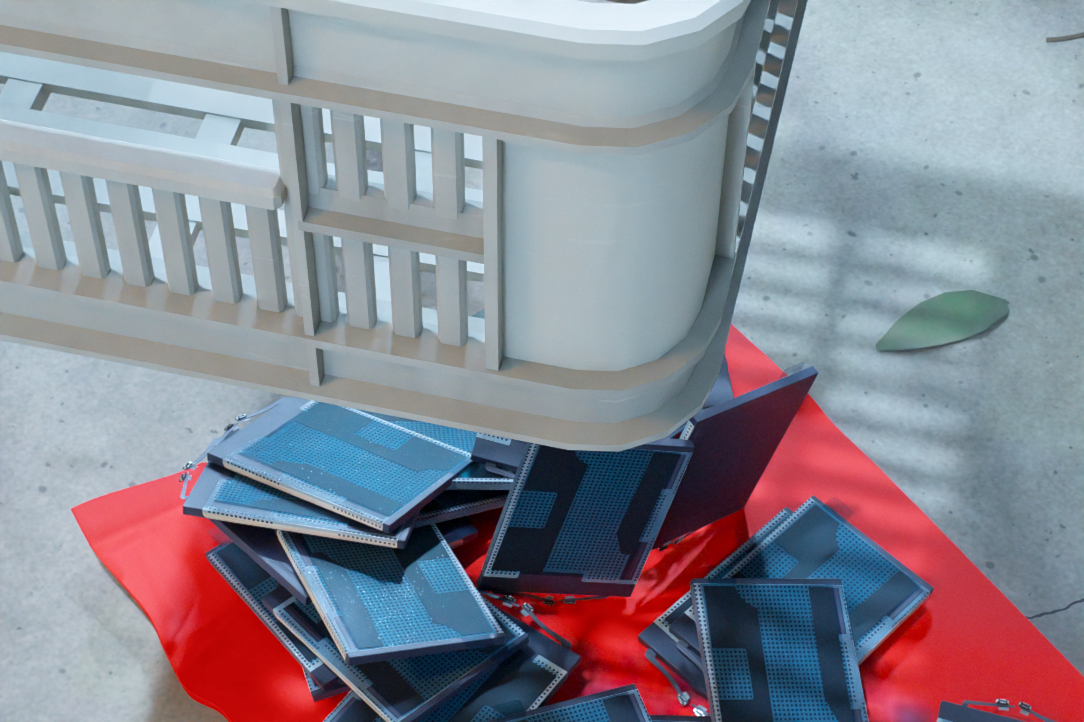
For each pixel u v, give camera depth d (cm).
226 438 97.0
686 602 95.1
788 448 100.4
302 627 92.4
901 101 115.2
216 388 103.9
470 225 54.7
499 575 93.0
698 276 57.5
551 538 91.9
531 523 91.1
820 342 105.9
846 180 111.9
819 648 92.5
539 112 51.1
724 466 93.8
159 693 94.4
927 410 103.6
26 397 103.5
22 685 94.6
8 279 59.6
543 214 53.8
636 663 93.8
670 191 53.4
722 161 57.1
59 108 114.3
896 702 93.2
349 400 60.0
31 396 103.5
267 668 94.5
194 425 102.6
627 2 71.1
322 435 96.7
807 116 114.5
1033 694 93.3
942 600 95.8
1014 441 102.6
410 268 56.4
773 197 111.2
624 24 48.6
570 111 50.9
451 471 94.9
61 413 103.0
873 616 94.4
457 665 90.5
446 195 54.1
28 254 60.0
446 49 50.4
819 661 92.2
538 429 59.4
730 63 52.3
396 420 98.5
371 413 98.8
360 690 90.0
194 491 93.3
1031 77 116.3
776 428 94.1
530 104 51.1
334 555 92.0
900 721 92.7
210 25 51.4
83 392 103.7
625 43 48.5
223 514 92.2
